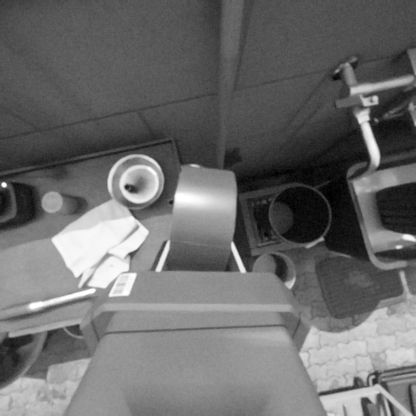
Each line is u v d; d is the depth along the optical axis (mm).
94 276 456
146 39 275
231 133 613
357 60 391
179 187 131
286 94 469
